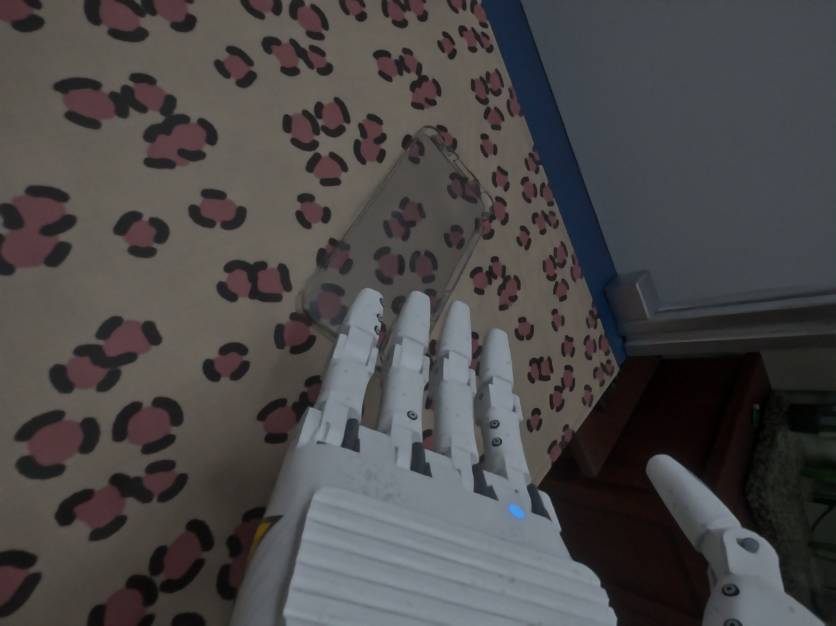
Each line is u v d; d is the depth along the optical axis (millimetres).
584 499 857
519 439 152
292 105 244
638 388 938
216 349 204
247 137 225
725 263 400
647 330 436
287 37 247
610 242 461
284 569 74
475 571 85
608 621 93
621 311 447
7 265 162
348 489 86
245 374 211
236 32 229
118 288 182
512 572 90
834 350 882
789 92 322
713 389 911
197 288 202
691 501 127
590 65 398
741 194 369
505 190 362
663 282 445
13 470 157
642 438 874
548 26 406
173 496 186
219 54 221
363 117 275
